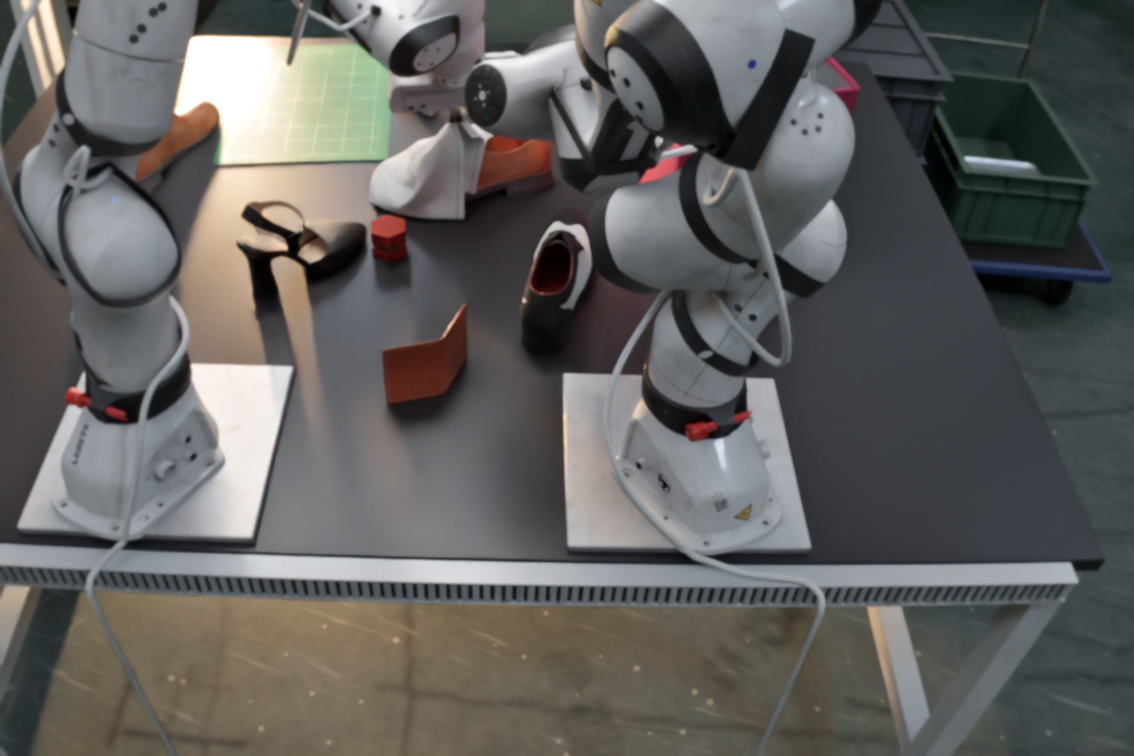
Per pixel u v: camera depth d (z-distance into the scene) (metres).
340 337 1.415
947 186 2.764
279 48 2.031
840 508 1.237
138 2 0.868
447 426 1.304
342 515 1.193
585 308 1.485
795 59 0.699
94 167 0.958
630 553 1.175
